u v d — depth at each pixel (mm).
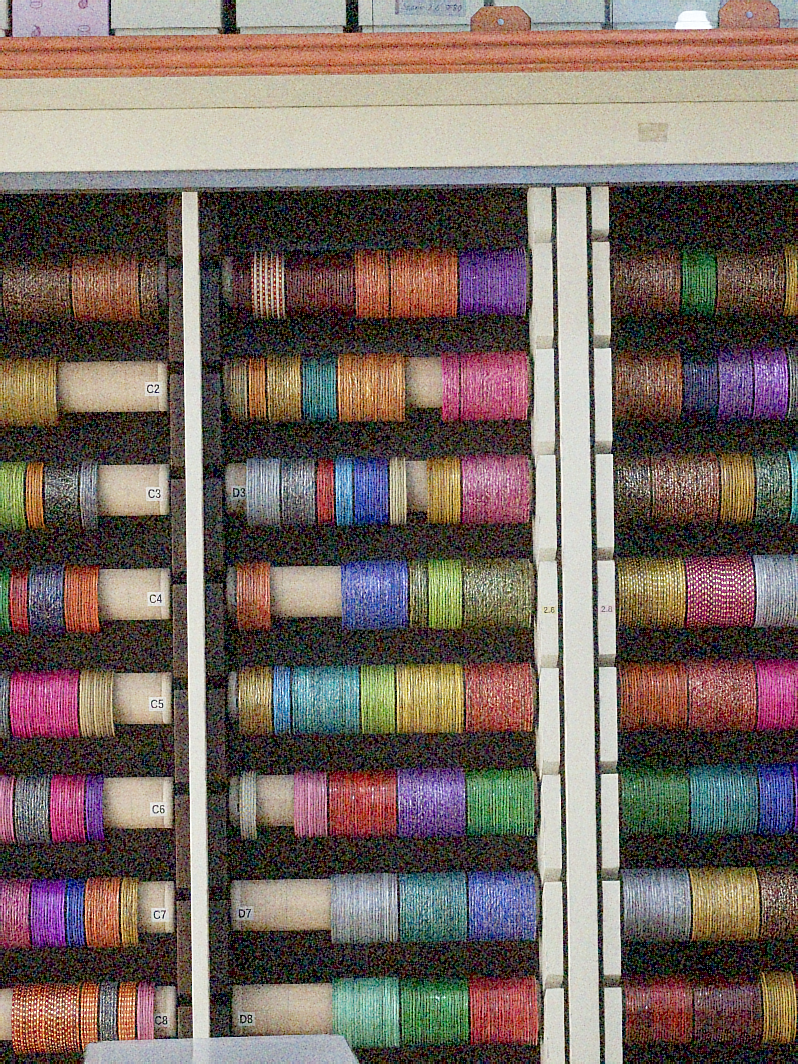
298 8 2403
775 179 2499
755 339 2685
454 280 2562
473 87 2409
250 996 2562
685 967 2672
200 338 2528
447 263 2565
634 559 2578
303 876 2669
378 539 2676
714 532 2681
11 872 2666
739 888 2559
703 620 2571
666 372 2562
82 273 2559
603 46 2330
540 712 2546
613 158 2491
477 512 2567
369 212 2682
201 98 2444
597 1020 2515
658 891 2556
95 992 2560
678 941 2579
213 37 2327
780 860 2675
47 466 2568
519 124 2491
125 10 2402
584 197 2529
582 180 2497
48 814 2558
